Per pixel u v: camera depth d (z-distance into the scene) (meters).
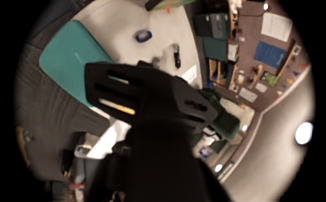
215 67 1.760
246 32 0.662
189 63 0.425
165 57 0.314
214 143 3.265
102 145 0.354
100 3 0.075
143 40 0.224
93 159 0.826
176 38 0.290
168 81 0.056
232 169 1.208
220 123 0.405
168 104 0.057
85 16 0.075
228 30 0.651
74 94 0.122
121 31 0.166
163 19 0.210
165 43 0.277
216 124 0.415
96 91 0.054
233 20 0.482
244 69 1.293
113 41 0.171
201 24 0.889
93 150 0.321
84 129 0.783
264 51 0.581
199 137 3.629
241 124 3.077
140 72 0.051
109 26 0.136
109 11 0.107
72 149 0.686
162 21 0.214
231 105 3.222
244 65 1.224
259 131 1.144
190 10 0.808
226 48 1.038
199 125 0.089
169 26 0.240
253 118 1.547
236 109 3.044
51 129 0.380
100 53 0.128
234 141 2.311
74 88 0.117
